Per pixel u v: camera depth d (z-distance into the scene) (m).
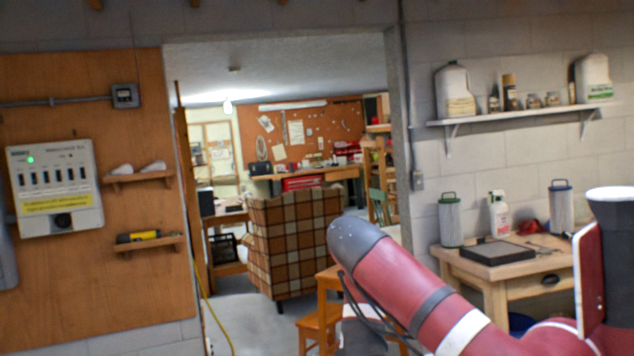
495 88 2.623
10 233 2.055
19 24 2.022
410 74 2.489
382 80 6.863
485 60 2.594
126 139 2.150
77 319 2.155
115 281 2.184
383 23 2.431
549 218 2.689
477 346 0.739
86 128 2.105
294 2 2.308
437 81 2.433
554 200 2.490
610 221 0.759
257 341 3.651
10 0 2.007
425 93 2.519
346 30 2.439
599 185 2.850
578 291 0.724
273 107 8.512
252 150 8.815
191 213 4.696
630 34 2.823
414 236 2.566
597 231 0.768
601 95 2.628
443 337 0.764
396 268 0.839
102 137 2.124
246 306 4.435
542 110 2.509
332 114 9.153
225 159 8.727
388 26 2.453
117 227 2.169
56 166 2.009
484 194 2.656
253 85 5.715
